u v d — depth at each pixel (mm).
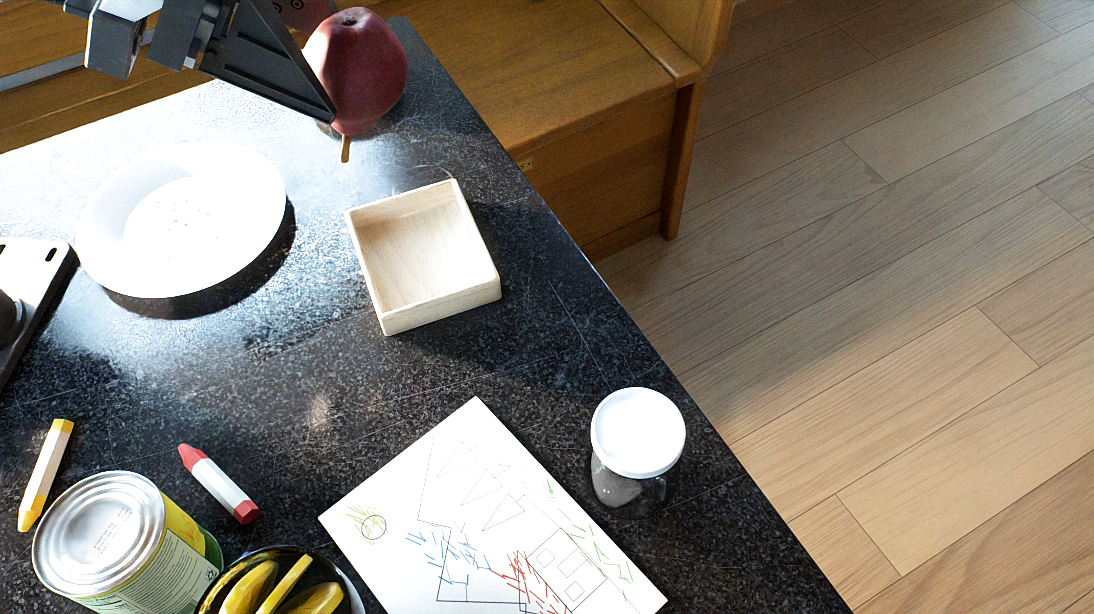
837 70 1964
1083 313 1559
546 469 607
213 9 435
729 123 1869
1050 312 1561
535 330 676
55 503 494
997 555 1303
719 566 564
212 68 466
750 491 594
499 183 770
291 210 756
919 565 1296
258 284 709
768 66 1977
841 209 1717
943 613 1255
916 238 1669
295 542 579
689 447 615
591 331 675
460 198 721
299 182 776
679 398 638
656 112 1390
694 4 1228
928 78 1941
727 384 1486
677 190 1545
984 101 1893
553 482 598
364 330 679
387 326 662
